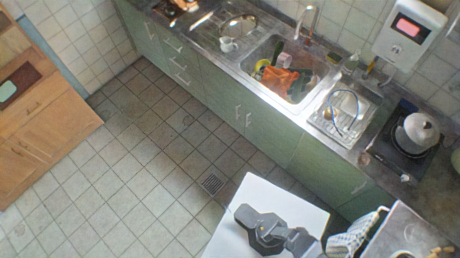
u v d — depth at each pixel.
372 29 1.370
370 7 1.291
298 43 1.690
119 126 2.425
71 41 2.077
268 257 1.295
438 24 1.026
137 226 2.039
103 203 2.119
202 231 2.018
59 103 1.903
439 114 1.400
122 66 2.669
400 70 1.416
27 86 1.642
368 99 1.502
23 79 1.686
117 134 2.390
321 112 1.466
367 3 1.288
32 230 2.020
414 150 1.251
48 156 2.117
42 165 2.120
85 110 2.143
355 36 1.477
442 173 1.301
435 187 1.270
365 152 1.362
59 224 2.044
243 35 1.698
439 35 1.135
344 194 1.681
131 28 2.339
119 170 2.241
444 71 1.232
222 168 2.234
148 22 1.933
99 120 2.338
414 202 1.242
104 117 2.470
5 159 1.806
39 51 1.699
